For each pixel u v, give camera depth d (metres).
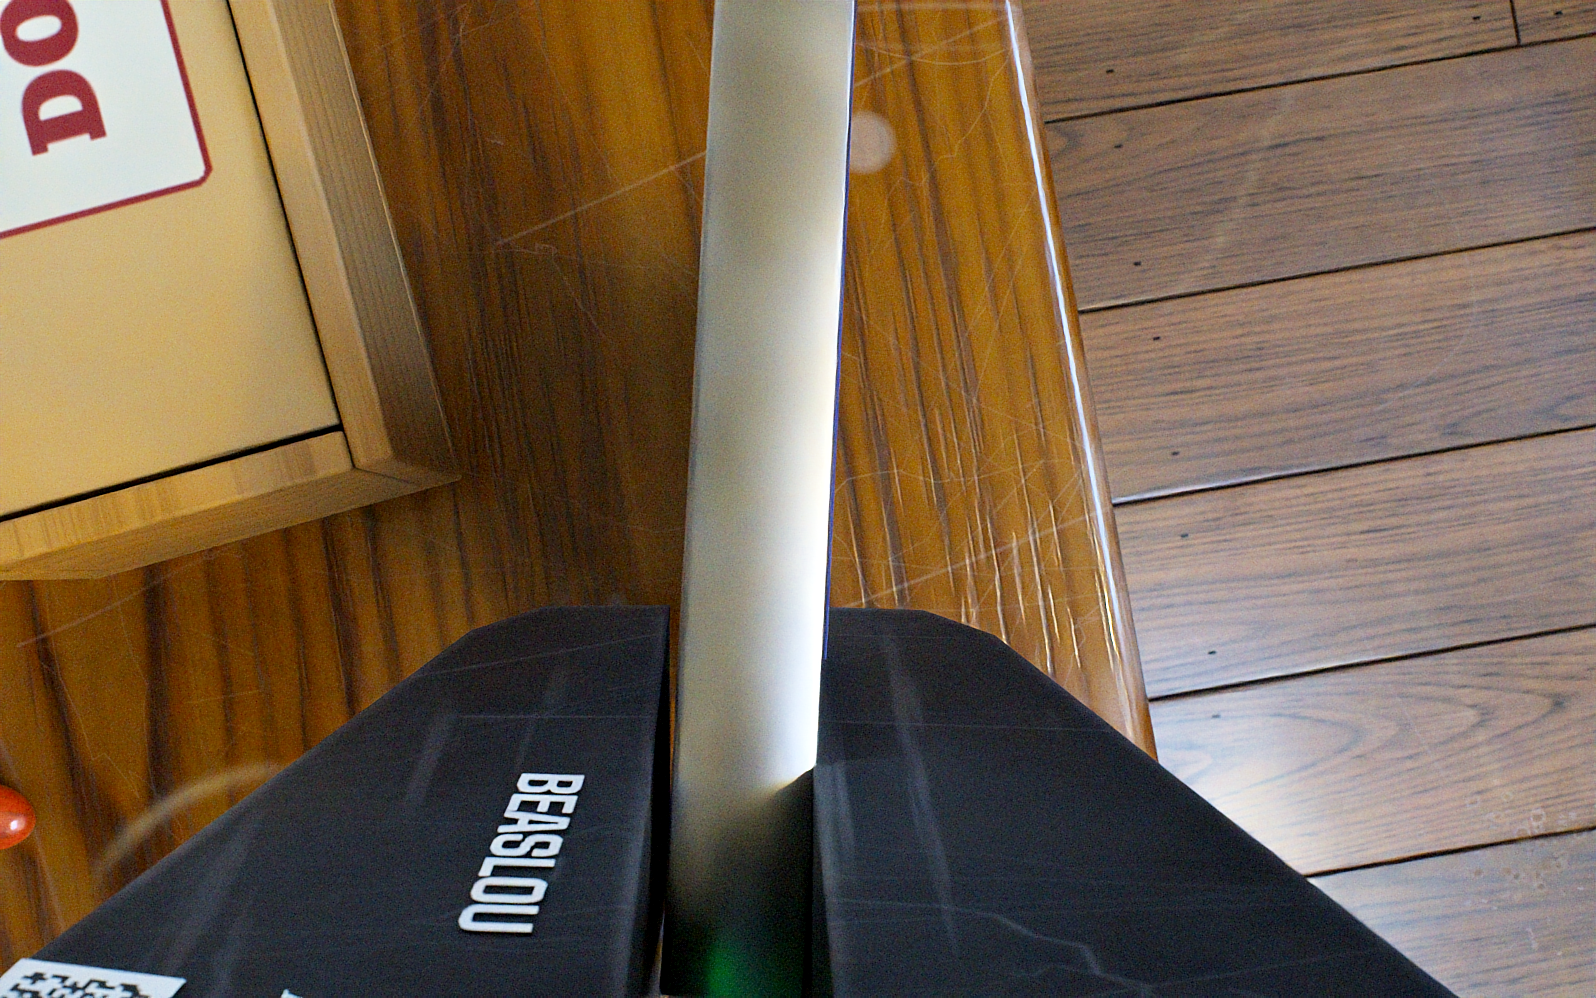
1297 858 1.062
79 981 0.076
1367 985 0.078
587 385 0.270
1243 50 1.088
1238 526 1.072
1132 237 1.081
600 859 0.088
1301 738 1.065
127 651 0.267
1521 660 1.069
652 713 0.105
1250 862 0.089
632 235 0.271
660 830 0.112
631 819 0.092
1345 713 1.067
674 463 0.269
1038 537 0.269
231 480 0.217
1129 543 1.071
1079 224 1.081
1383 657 1.069
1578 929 1.061
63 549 0.217
